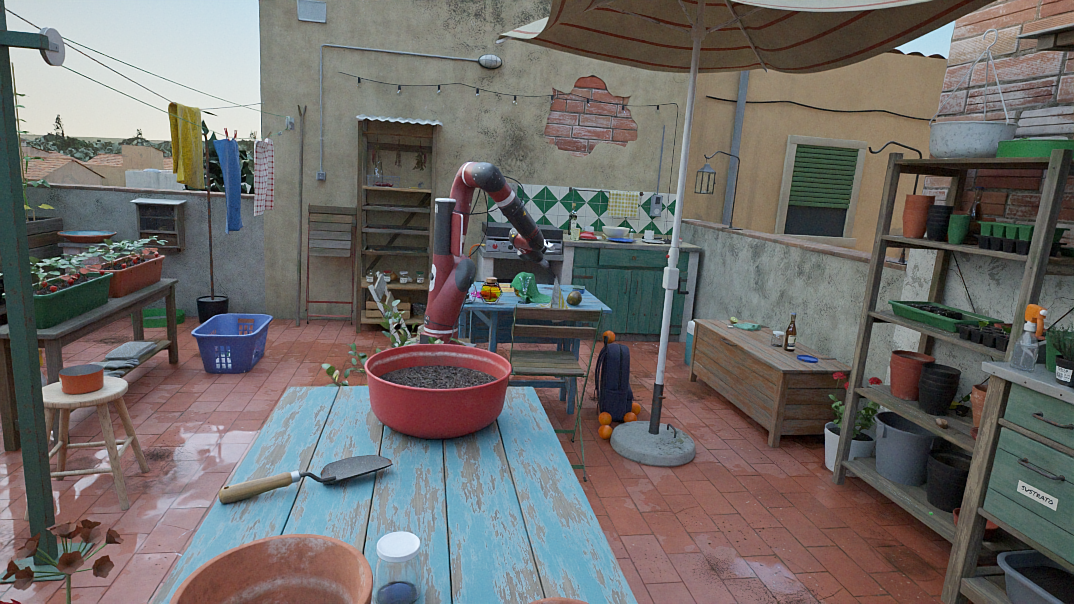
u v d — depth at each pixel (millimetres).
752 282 4479
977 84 2694
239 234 5104
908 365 2669
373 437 1409
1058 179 1953
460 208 2557
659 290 5236
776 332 3674
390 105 5098
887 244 2716
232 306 5212
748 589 2128
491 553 1010
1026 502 1852
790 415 3299
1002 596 1980
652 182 5627
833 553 2375
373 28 4956
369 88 5043
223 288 5168
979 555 2232
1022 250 2101
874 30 2627
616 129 5480
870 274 2755
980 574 2088
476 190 5366
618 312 5212
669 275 3003
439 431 1362
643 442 3095
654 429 3170
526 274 3238
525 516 1126
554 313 2673
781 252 4128
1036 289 2026
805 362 3377
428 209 4894
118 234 4944
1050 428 1788
